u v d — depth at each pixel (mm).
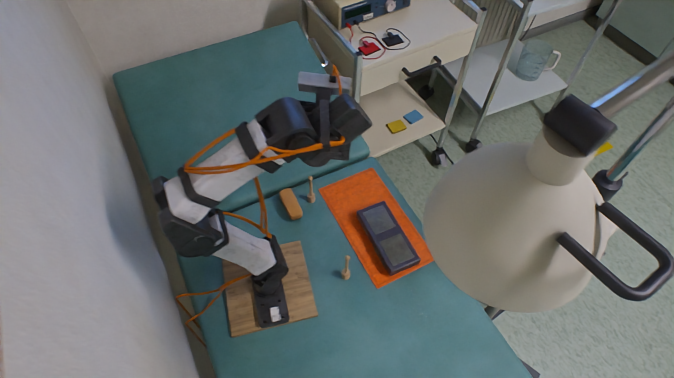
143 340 669
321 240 1126
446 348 973
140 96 1285
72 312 454
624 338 1598
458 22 1469
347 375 939
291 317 999
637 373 1529
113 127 1241
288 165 1249
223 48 1386
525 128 2192
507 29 2287
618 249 1806
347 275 1044
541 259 406
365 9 1410
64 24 1130
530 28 2562
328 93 743
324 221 1159
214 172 607
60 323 416
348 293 1045
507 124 2207
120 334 575
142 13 1459
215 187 645
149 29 1511
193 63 1351
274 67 1379
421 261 1091
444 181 484
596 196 425
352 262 1091
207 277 1066
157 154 1218
